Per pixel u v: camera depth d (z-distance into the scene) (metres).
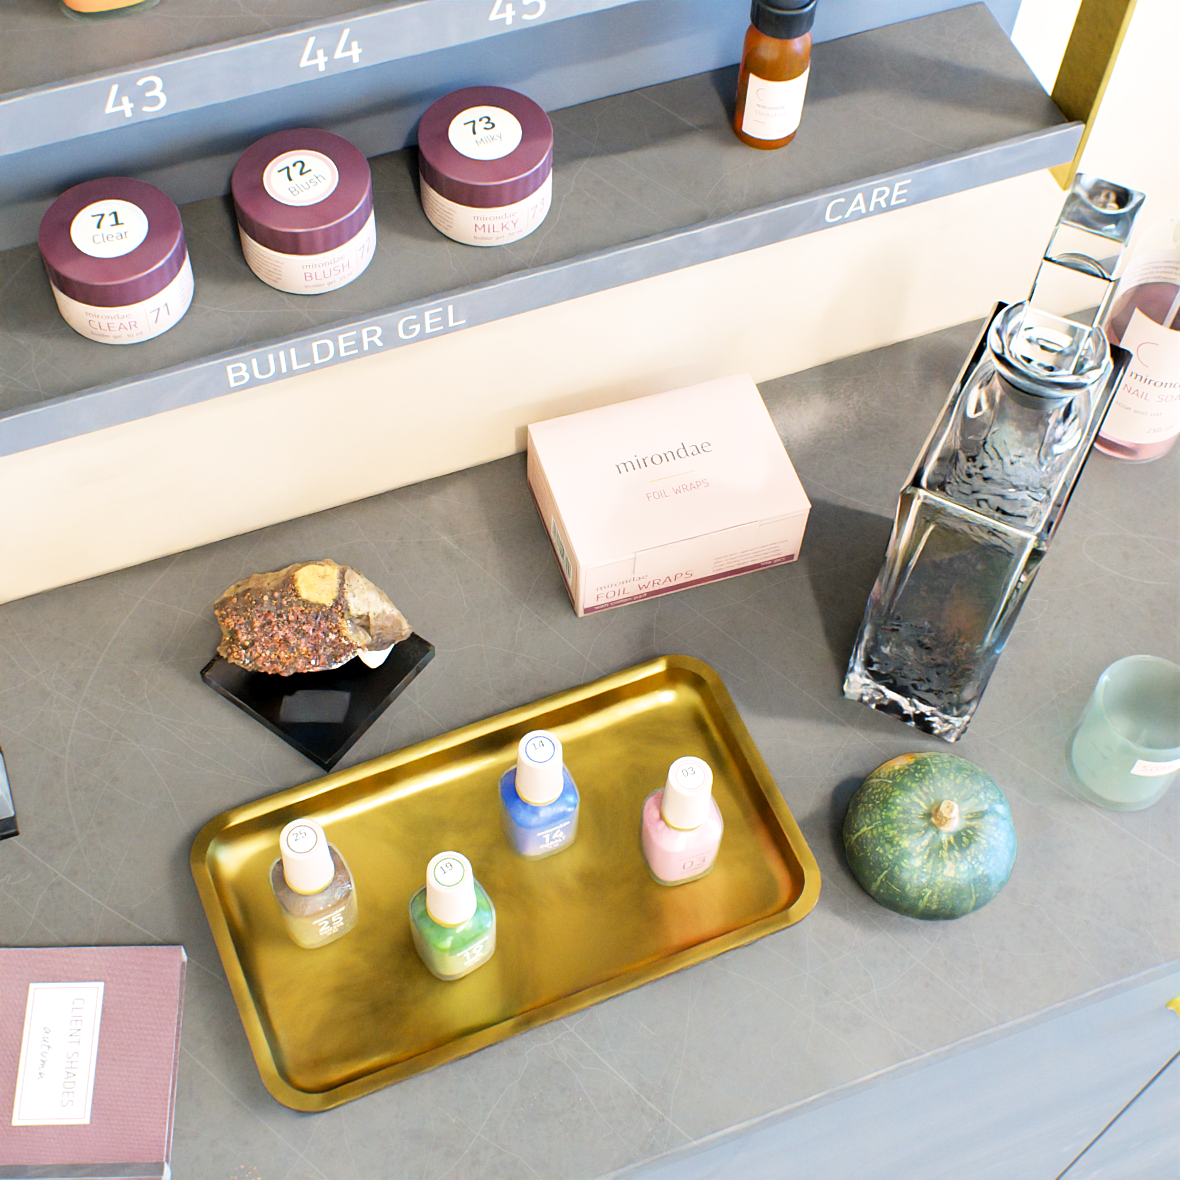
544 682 0.875
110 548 0.891
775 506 0.873
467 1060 0.782
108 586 0.896
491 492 0.929
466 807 0.837
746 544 0.881
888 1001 0.800
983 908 0.822
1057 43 0.837
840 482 0.938
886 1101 0.851
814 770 0.855
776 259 0.894
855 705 0.873
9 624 0.884
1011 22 0.789
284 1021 0.785
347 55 0.564
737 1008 0.796
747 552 0.890
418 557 0.909
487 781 0.844
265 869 0.819
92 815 0.835
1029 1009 0.799
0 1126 0.749
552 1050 0.785
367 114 0.700
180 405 0.669
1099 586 0.910
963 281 0.967
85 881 0.819
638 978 0.781
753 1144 0.824
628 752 0.853
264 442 0.867
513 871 0.822
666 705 0.866
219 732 0.858
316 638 0.838
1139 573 0.914
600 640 0.887
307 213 0.655
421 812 0.835
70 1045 0.766
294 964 0.797
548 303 0.697
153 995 0.778
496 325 0.858
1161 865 0.835
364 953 0.801
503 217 0.682
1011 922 0.819
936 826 0.790
